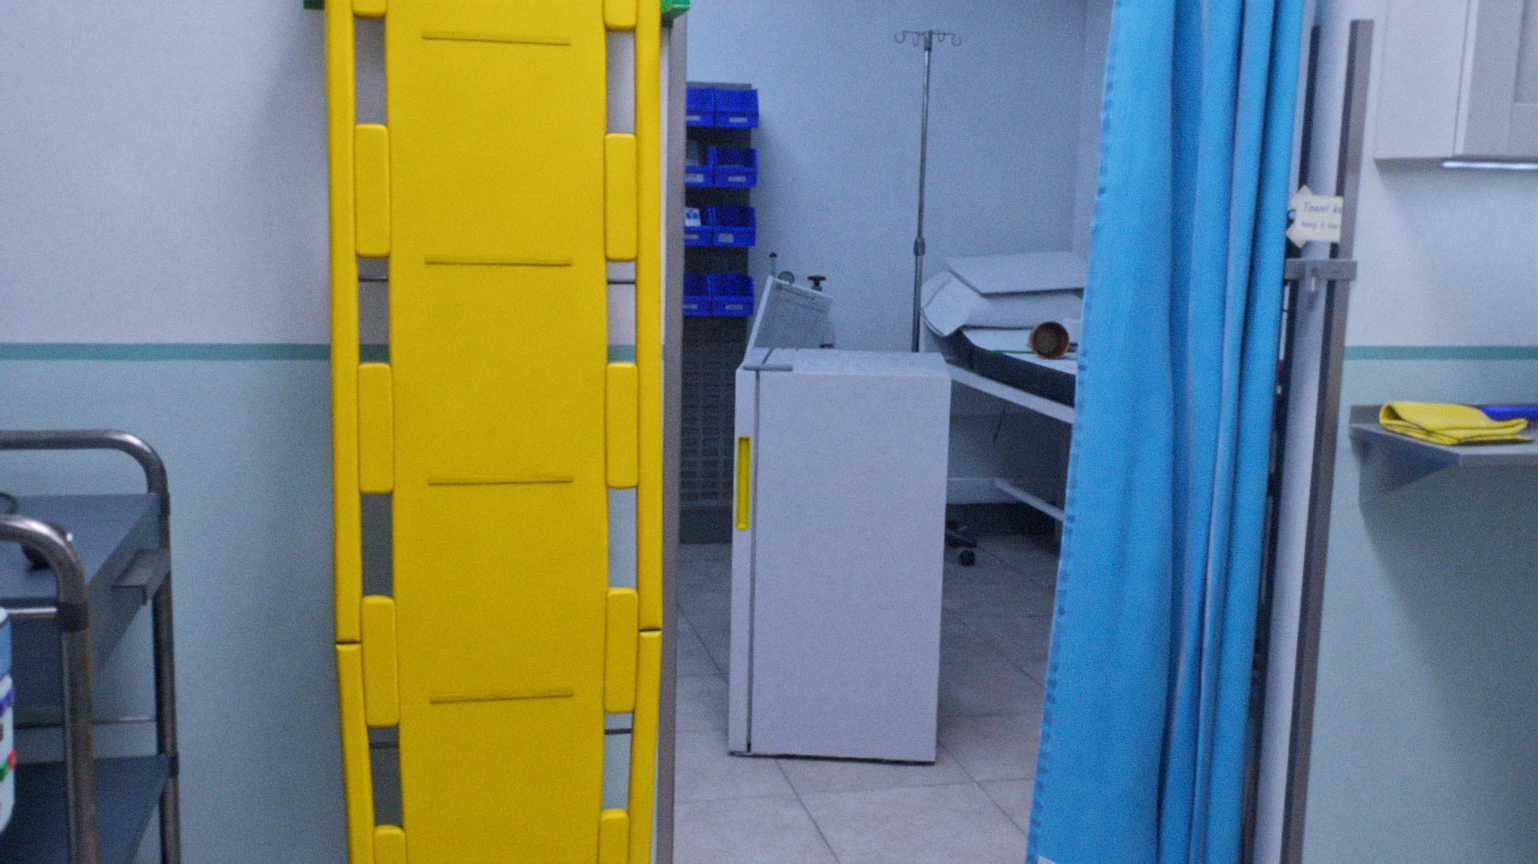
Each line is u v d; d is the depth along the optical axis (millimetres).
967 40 5237
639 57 1923
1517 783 2510
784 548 3241
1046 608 4593
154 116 1885
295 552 2007
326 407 1986
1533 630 2469
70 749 1434
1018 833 2972
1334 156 2292
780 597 3258
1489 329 2362
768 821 2996
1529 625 2466
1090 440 2318
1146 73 2204
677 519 2115
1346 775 2434
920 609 3241
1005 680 3902
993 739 3479
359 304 1975
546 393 1921
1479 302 2350
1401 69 2200
